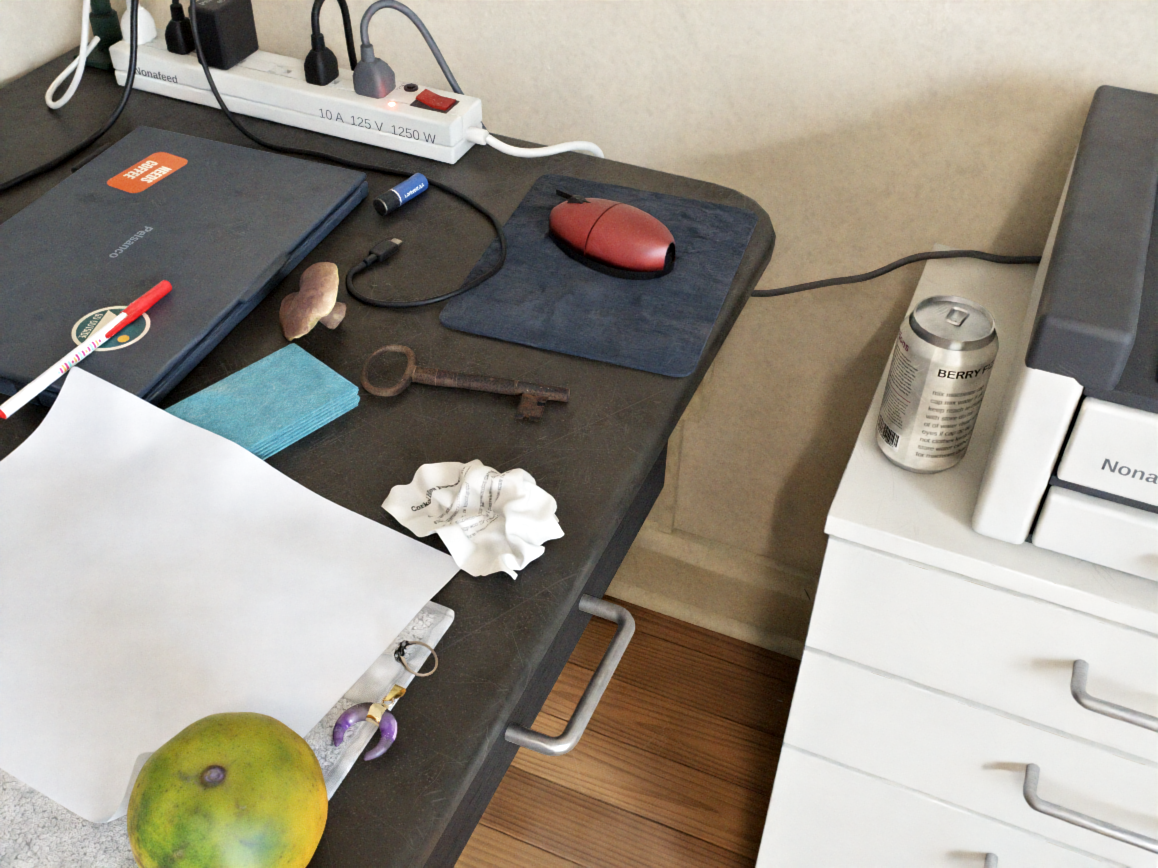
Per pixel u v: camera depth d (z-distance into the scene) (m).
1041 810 0.900
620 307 0.838
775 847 1.137
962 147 1.091
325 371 0.760
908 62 1.064
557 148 0.994
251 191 0.911
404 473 0.712
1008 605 0.841
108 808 0.538
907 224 1.158
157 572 0.644
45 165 0.966
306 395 0.742
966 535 0.843
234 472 0.694
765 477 1.428
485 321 0.823
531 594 0.643
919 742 0.965
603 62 1.184
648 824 1.365
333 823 0.540
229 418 0.725
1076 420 0.750
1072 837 0.960
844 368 1.288
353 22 1.273
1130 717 0.810
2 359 0.752
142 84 1.073
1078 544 0.799
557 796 1.390
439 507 0.687
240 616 0.623
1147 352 0.756
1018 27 1.010
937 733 0.950
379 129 0.997
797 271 1.239
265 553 0.656
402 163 0.991
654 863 1.330
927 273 1.090
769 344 1.308
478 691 0.595
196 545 0.660
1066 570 0.820
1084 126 0.958
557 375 0.784
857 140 1.127
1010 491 0.800
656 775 1.413
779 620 1.536
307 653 0.606
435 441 0.734
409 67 1.279
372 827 0.539
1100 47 0.994
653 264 0.853
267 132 1.026
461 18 1.218
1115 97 0.936
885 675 0.937
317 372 0.759
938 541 0.838
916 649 0.903
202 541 0.662
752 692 1.505
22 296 0.803
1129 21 0.973
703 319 0.829
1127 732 0.868
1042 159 1.068
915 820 1.027
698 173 1.216
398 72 1.288
